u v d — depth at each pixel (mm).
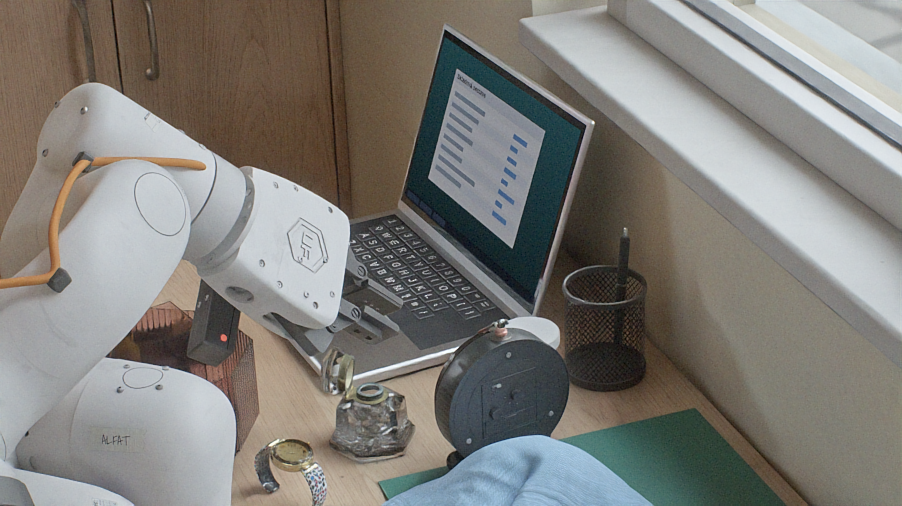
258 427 1814
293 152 2940
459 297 1996
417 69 2553
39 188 1258
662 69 1952
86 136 1246
